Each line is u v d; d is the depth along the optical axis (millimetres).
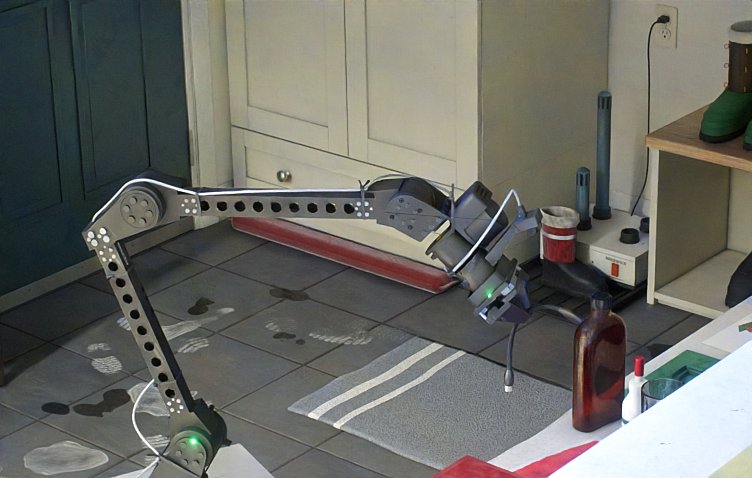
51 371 5100
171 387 3101
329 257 5692
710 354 3390
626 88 5728
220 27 5812
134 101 5617
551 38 5483
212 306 5442
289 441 4745
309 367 5102
